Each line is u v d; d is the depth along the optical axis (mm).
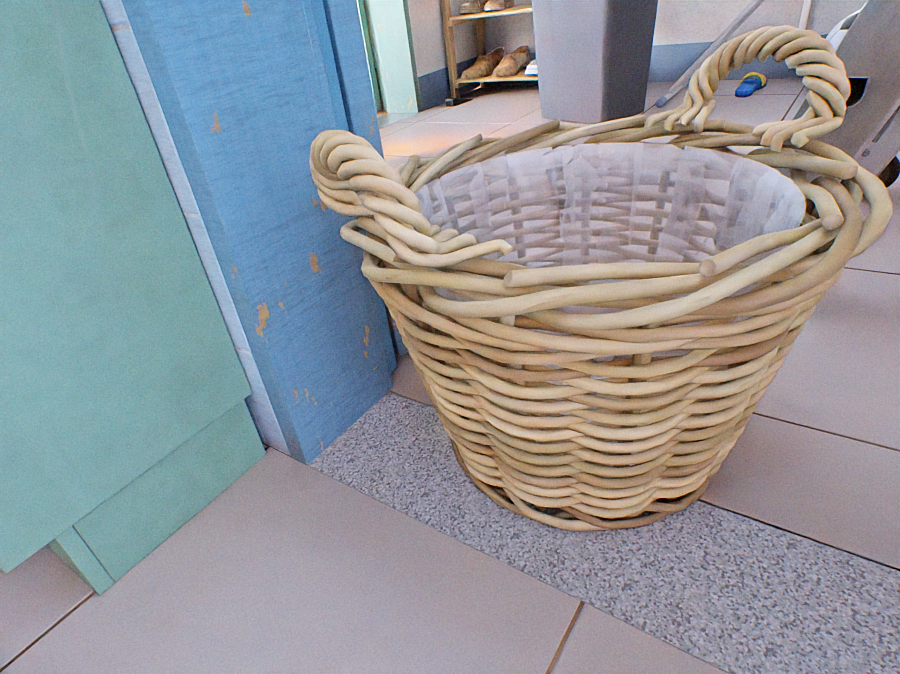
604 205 661
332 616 483
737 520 511
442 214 1268
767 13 1884
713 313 330
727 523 509
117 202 462
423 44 2217
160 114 454
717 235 565
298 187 544
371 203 331
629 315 314
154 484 552
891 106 640
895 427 578
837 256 322
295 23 500
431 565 513
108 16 428
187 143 453
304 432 627
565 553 505
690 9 1999
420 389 739
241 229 502
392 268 414
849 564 462
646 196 620
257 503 605
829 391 635
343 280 625
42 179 415
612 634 440
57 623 513
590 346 340
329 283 608
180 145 460
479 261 359
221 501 614
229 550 557
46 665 479
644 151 597
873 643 410
